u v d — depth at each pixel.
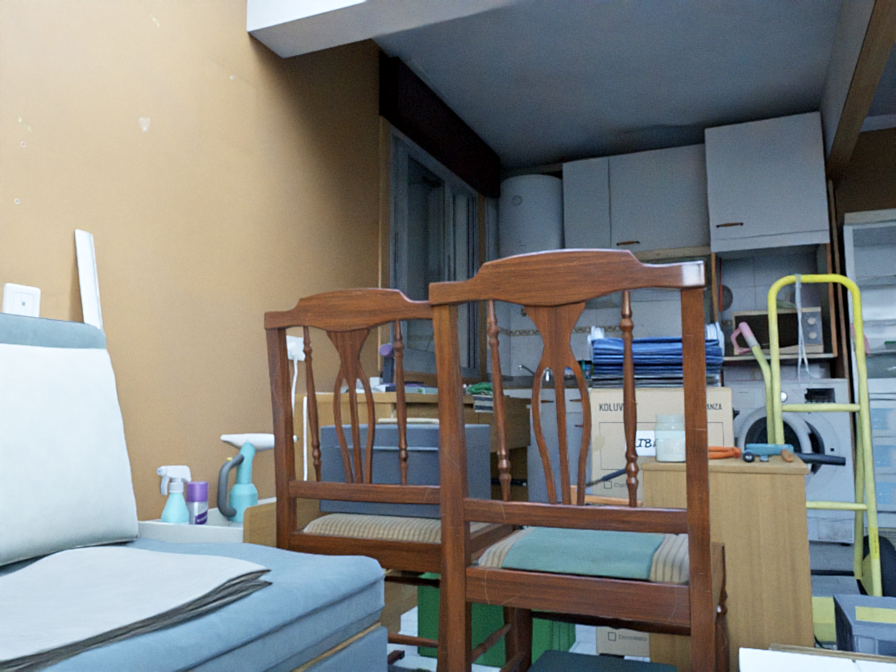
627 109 4.165
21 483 1.238
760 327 4.016
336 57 3.053
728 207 4.039
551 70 3.681
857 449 2.448
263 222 2.534
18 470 1.238
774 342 2.457
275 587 1.078
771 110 4.189
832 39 3.386
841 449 3.684
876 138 4.321
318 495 1.547
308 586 1.131
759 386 3.860
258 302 2.486
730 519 1.499
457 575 1.232
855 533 2.460
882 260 4.133
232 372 2.344
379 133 3.384
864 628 1.581
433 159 3.954
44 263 1.735
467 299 1.212
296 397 2.580
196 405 2.186
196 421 2.182
